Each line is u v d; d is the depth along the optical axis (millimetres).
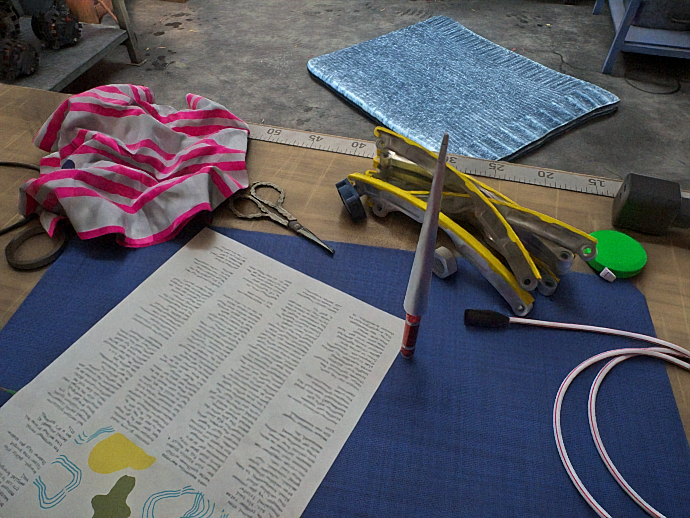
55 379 354
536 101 2055
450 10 2814
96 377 355
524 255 374
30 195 452
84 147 455
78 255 437
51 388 350
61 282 416
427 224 264
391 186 444
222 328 383
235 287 411
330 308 396
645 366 360
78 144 478
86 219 422
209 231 455
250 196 486
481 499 300
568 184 499
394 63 2284
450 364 362
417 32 2499
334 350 369
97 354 368
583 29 2636
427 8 2835
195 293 407
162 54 2468
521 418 334
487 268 396
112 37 2215
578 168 1834
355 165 524
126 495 300
